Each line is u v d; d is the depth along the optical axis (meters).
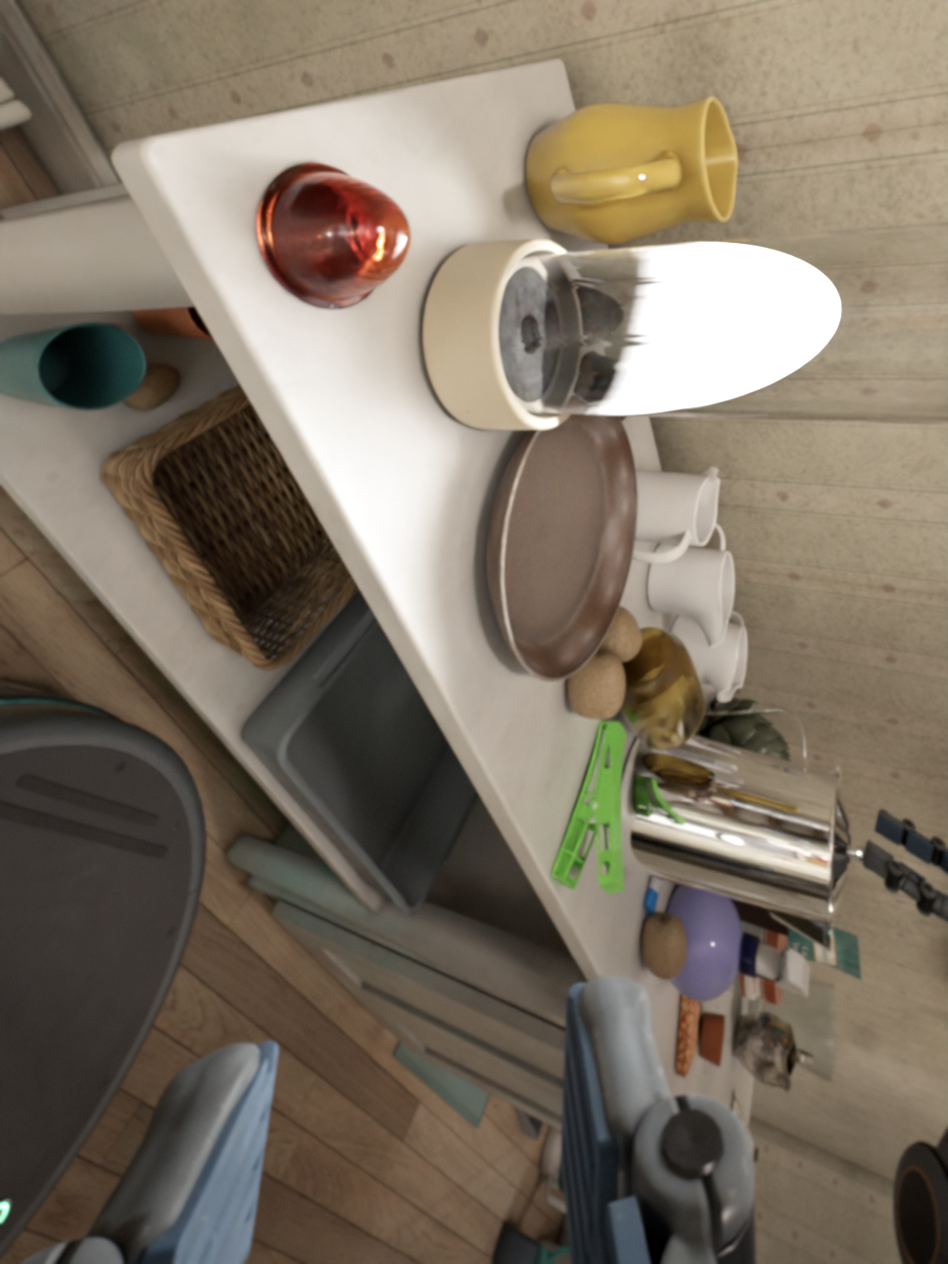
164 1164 0.071
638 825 0.546
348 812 0.826
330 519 0.299
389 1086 1.285
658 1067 0.085
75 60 0.702
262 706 0.710
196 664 0.654
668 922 0.603
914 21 0.430
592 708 0.463
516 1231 1.612
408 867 0.872
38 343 0.474
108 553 0.583
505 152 0.425
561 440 0.476
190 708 0.943
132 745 0.657
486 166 0.404
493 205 0.410
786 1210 1.855
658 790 0.555
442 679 0.354
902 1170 0.607
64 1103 0.597
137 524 0.597
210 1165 0.072
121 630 0.861
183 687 0.642
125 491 0.561
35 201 0.768
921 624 0.707
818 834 0.507
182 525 0.641
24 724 0.582
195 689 0.653
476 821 1.032
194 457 0.652
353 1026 1.205
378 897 0.873
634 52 0.501
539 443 0.447
